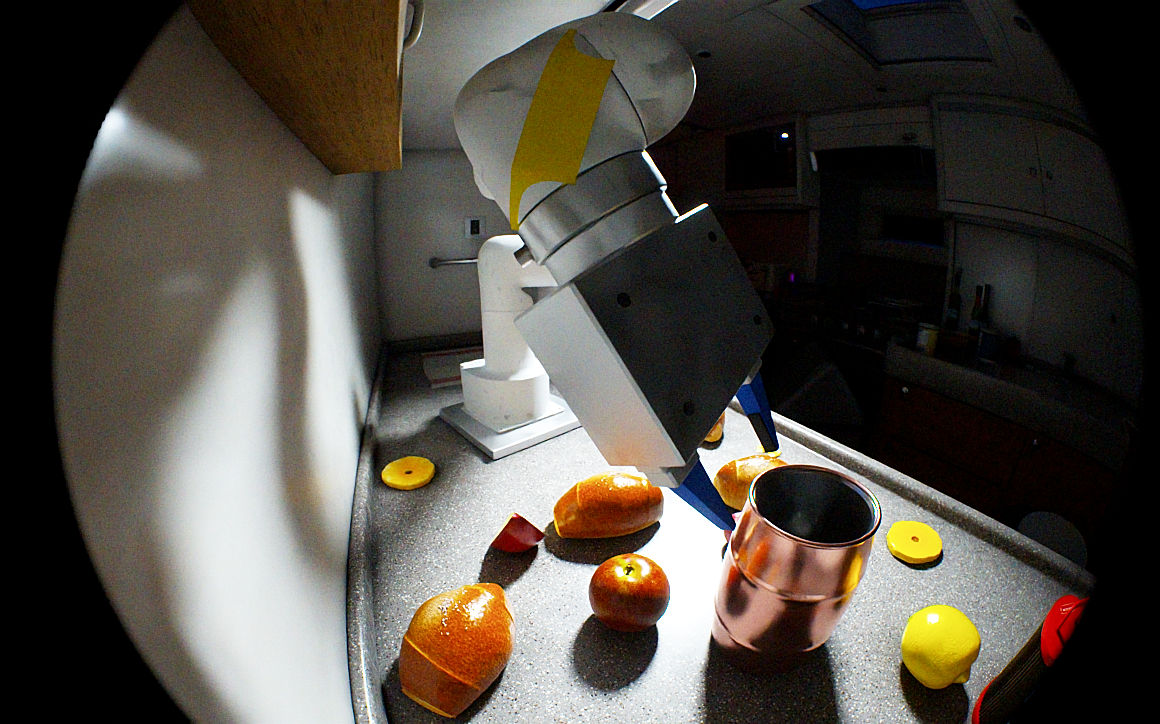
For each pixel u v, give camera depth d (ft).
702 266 0.637
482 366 2.090
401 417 2.116
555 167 0.503
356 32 0.371
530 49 0.480
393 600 0.909
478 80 0.491
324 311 1.185
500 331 1.881
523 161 0.505
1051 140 1.794
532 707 0.647
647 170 0.545
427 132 2.571
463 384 2.068
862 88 4.223
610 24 0.458
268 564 0.432
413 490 1.458
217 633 0.208
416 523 1.264
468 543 1.196
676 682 0.717
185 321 0.314
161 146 0.185
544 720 0.615
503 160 0.521
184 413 0.295
